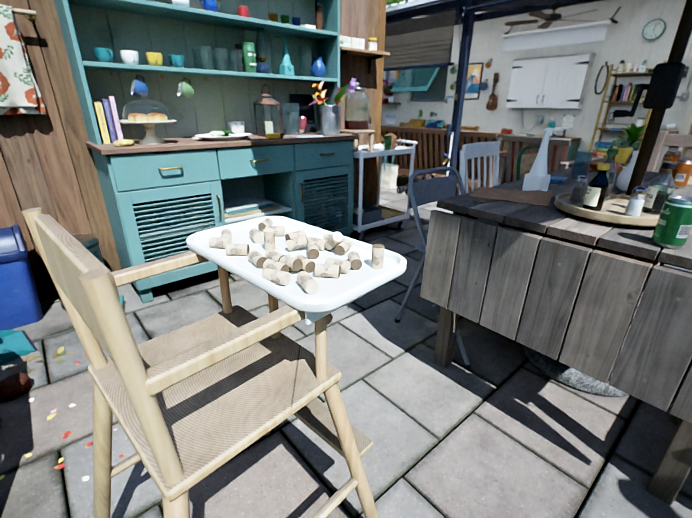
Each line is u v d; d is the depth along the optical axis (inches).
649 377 36.63
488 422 52.41
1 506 40.52
